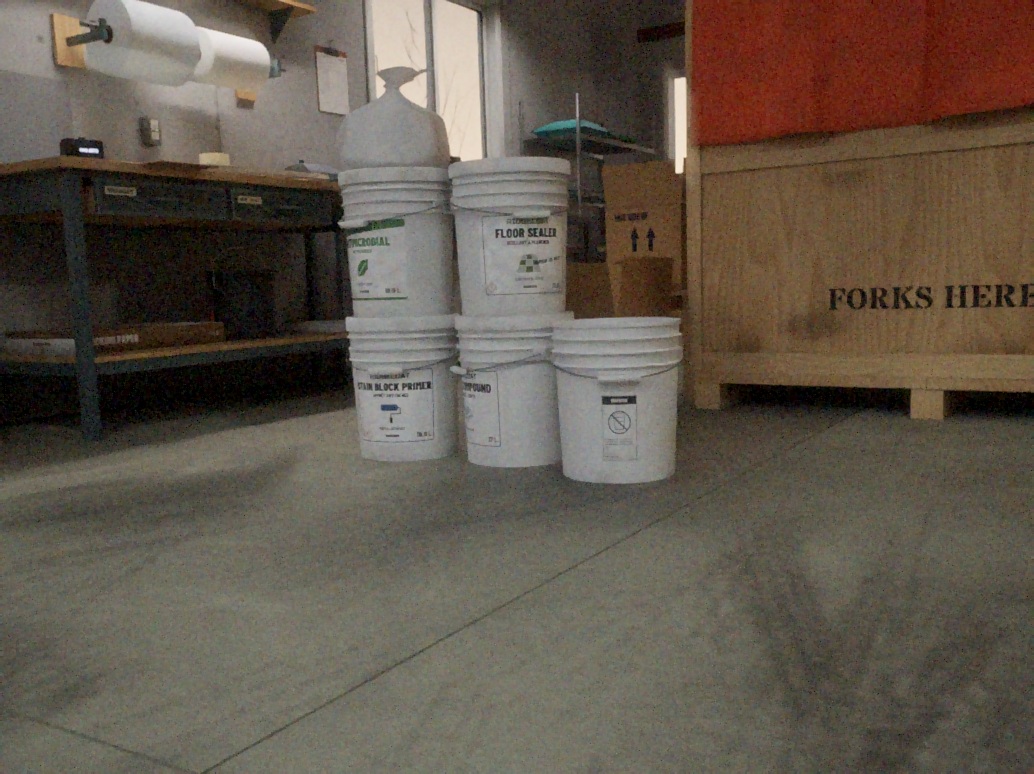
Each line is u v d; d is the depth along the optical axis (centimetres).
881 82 291.5
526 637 126.9
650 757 94.7
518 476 229.7
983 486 204.6
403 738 100.2
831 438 267.2
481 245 236.6
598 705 106.3
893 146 291.6
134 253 401.2
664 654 119.9
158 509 208.4
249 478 238.4
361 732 101.9
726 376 326.4
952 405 307.2
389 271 247.6
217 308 380.7
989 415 298.6
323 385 452.0
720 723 101.3
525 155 652.5
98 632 134.8
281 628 133.5
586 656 120.0
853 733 98.5
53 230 371.5
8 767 97.8
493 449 242.1
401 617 136.1
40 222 338.5
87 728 105.6
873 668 114.1
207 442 296.3
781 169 310.7
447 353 256.2
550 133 645.6
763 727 100.2
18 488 236.4
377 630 131.3
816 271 308.5
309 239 475.5
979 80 273.5
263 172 361.9
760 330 320.1
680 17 773.1
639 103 797.1
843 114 297.3
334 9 494.9
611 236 364.1
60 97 359.2
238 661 122.4
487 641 126.0
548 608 137.7
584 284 294.2
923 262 291.9
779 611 133.7
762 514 186.7
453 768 93.8
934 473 218.6
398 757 96.3
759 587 144.0
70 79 375.7
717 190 322.4
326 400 393.1
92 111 383.7
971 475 215.5
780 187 311.5
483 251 236.5
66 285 376.6
